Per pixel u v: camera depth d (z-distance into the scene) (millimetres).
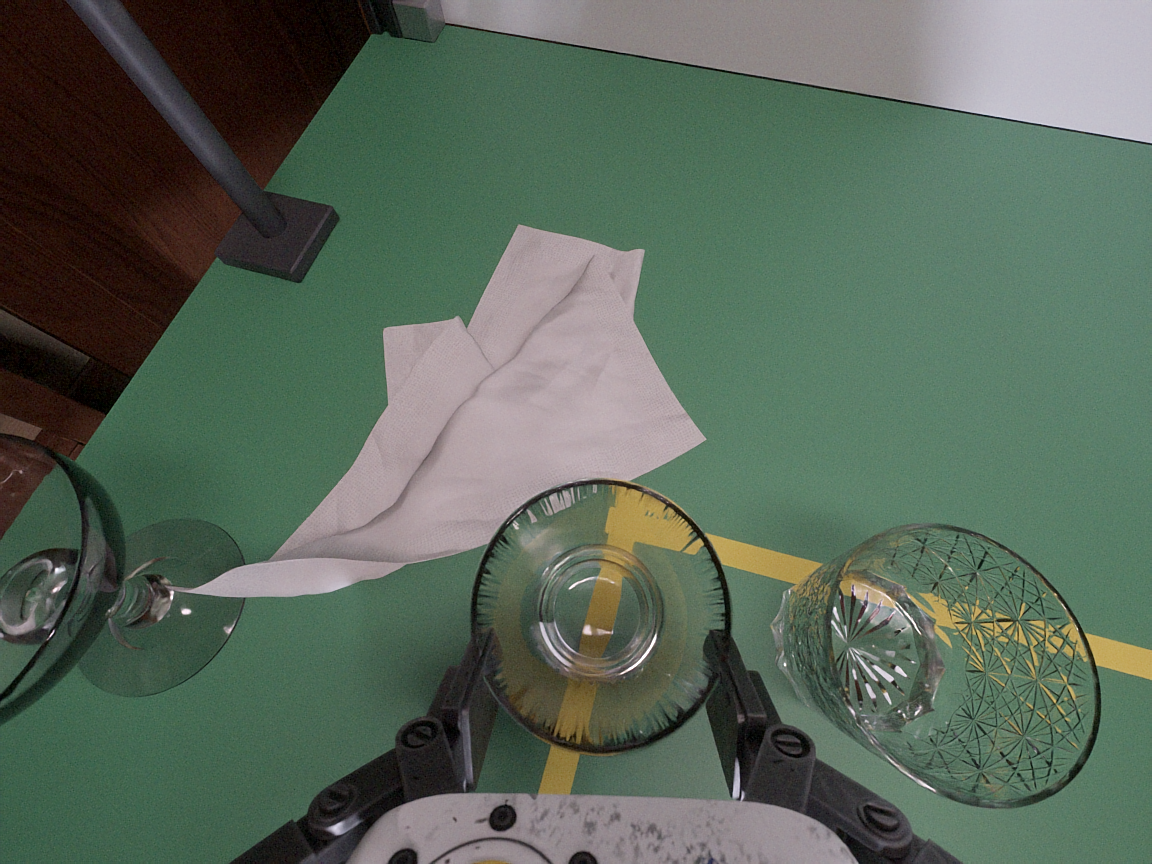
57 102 735
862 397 290
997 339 303
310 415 293
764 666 240
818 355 301
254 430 290
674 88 390
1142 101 338
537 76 398
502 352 304
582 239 333
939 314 310
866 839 107
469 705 136
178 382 303
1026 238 330
